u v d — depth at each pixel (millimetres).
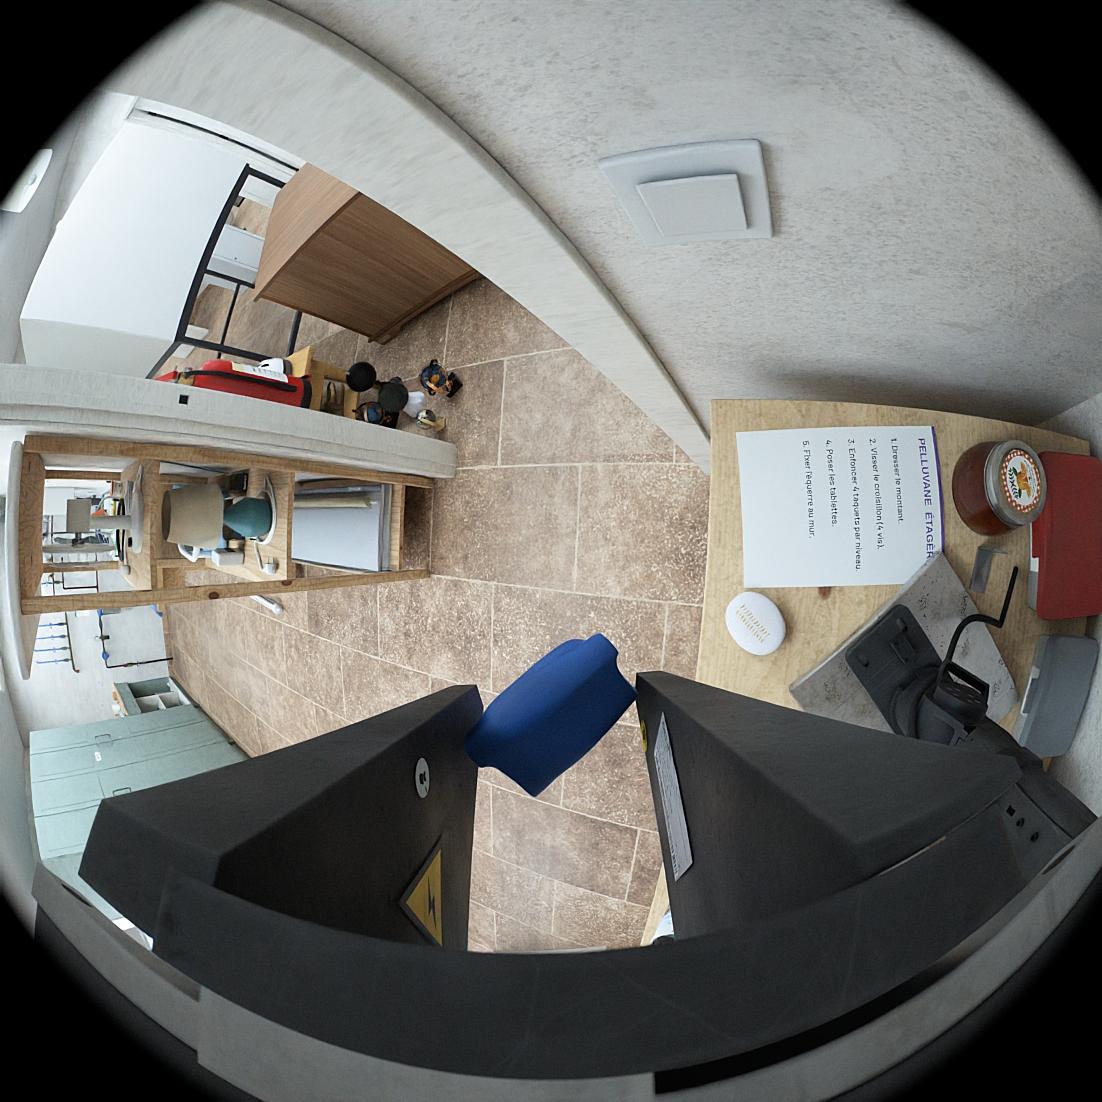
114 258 841
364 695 1924
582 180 178
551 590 1462
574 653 92
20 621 386
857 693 330
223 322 2991
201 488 975
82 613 2694
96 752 1807
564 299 303
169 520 967
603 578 1378
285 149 115
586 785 1414
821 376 411
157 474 767
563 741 89
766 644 373
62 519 2443
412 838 54
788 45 60
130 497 906
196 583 3078
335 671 2026
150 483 766
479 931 1695
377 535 1577
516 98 118
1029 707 219
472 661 1615
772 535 384
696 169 151
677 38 73
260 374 1033
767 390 491
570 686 88
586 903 1418
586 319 337
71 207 464
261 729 2548
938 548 306
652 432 1296
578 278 270
